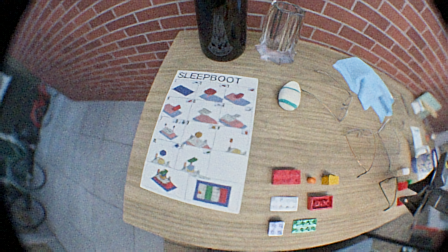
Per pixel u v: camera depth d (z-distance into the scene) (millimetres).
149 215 267
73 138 1085
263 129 335
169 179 297
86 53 530
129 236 802
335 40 430
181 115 348
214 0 216
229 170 305
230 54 368
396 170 280
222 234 258
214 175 301
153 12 399
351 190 277
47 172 897
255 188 292
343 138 325
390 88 402
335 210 264
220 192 289
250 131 333
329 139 325
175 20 452
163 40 554
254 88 372
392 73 428
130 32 477
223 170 305
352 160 304
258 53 419
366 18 268
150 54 639
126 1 316
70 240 640
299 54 424
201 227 263
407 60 297
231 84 377
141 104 1197
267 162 310
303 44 446
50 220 650
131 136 1094
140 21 430
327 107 356
